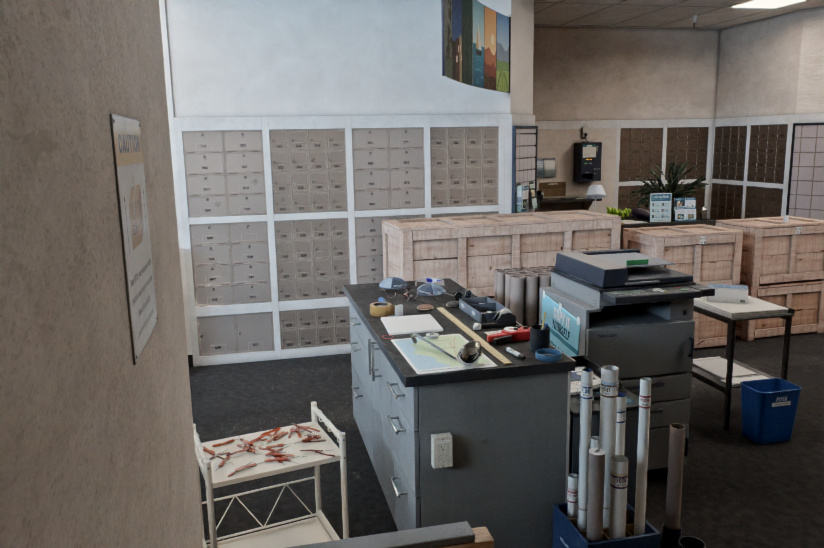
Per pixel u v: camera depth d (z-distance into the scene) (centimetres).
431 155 564.5
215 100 521.1
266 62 524.6
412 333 300.3
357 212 558.2
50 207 62.5
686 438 347.4
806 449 385.0
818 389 474.9
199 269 538.8
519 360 260.8
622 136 848.7
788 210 759.3
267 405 465.3
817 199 735.6
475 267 510.4
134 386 98.1
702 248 553.0
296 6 522.5
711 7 704.0
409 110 555.4
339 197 553.7
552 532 271.1
